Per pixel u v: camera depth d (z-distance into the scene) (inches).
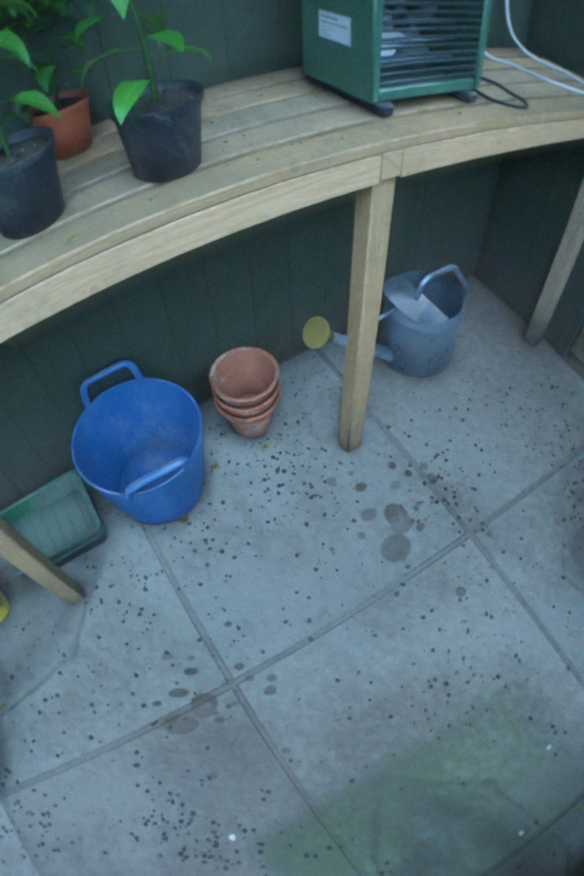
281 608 42.40
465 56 24.60
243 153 22.76
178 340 44.95
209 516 46.66
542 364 54.79
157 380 43.53
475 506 46.45
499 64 31.78
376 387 53.35
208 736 37.08
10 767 34.76
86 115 22.49
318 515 46.52
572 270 47.85
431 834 32.39
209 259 39.95
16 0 12.37
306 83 27.66
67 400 42.55
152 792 34.56
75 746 36.22
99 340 39.87
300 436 50.61
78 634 41.19
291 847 32.36
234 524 46.24
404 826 32.91
